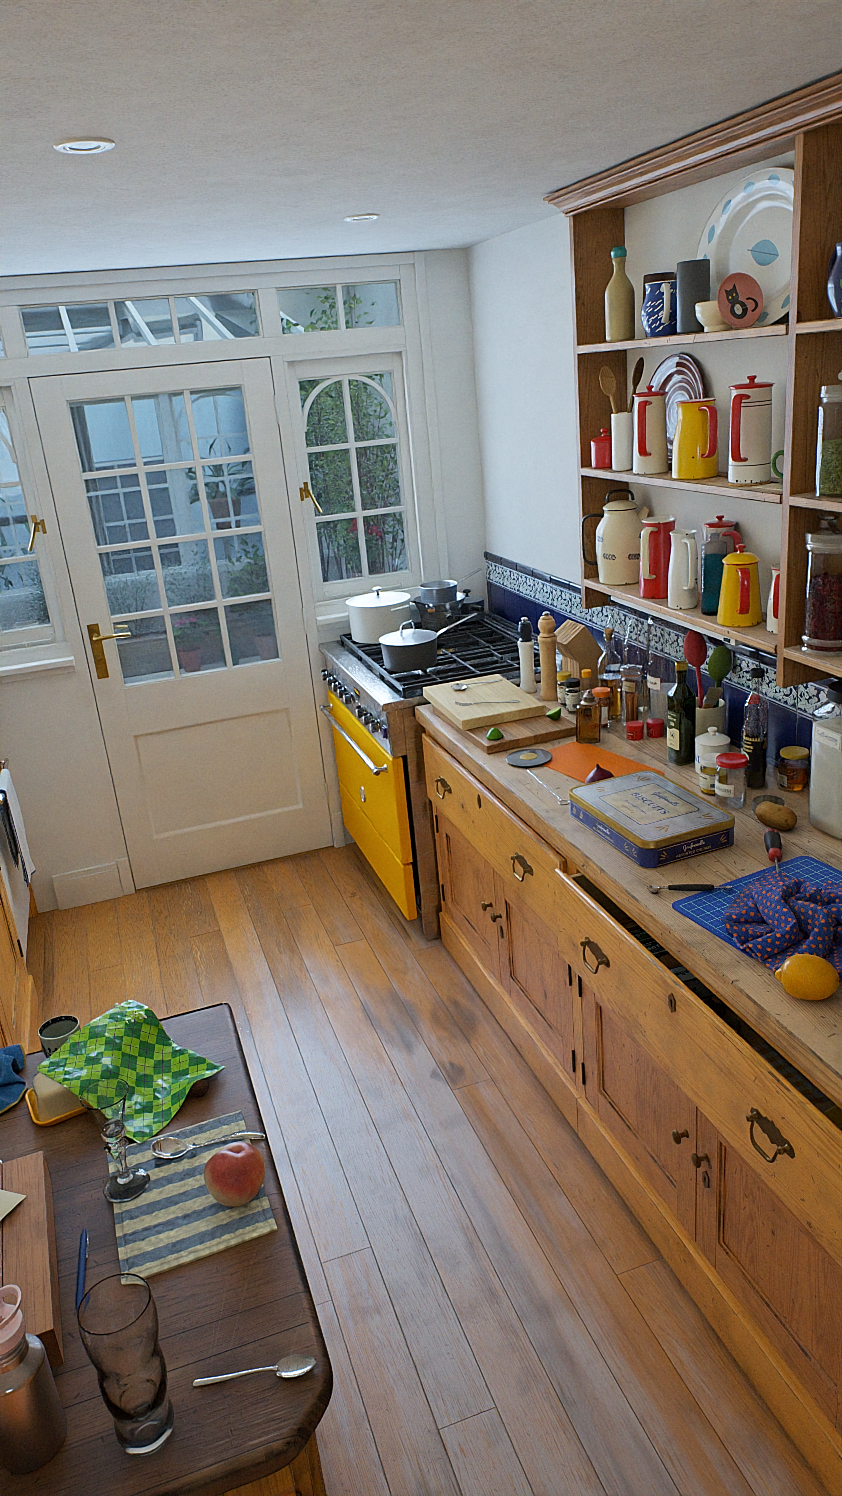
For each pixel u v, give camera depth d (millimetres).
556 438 3396
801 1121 1564
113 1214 1389
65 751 3896
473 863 3102
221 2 1128
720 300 2200
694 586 2543
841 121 1862
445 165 2176
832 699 2111
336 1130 2743
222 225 2712
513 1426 1941
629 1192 2385
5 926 3227
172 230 2718
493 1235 2369
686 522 2757
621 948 2068
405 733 3319
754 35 1440
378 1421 1974
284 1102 2868
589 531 3011
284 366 3720
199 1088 1594
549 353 3327
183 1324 1216
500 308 3617
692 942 1855
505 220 3135
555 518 3519
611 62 1509
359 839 4088
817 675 2263
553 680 3200
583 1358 2060
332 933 3711
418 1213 2450
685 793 2316
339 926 3754
